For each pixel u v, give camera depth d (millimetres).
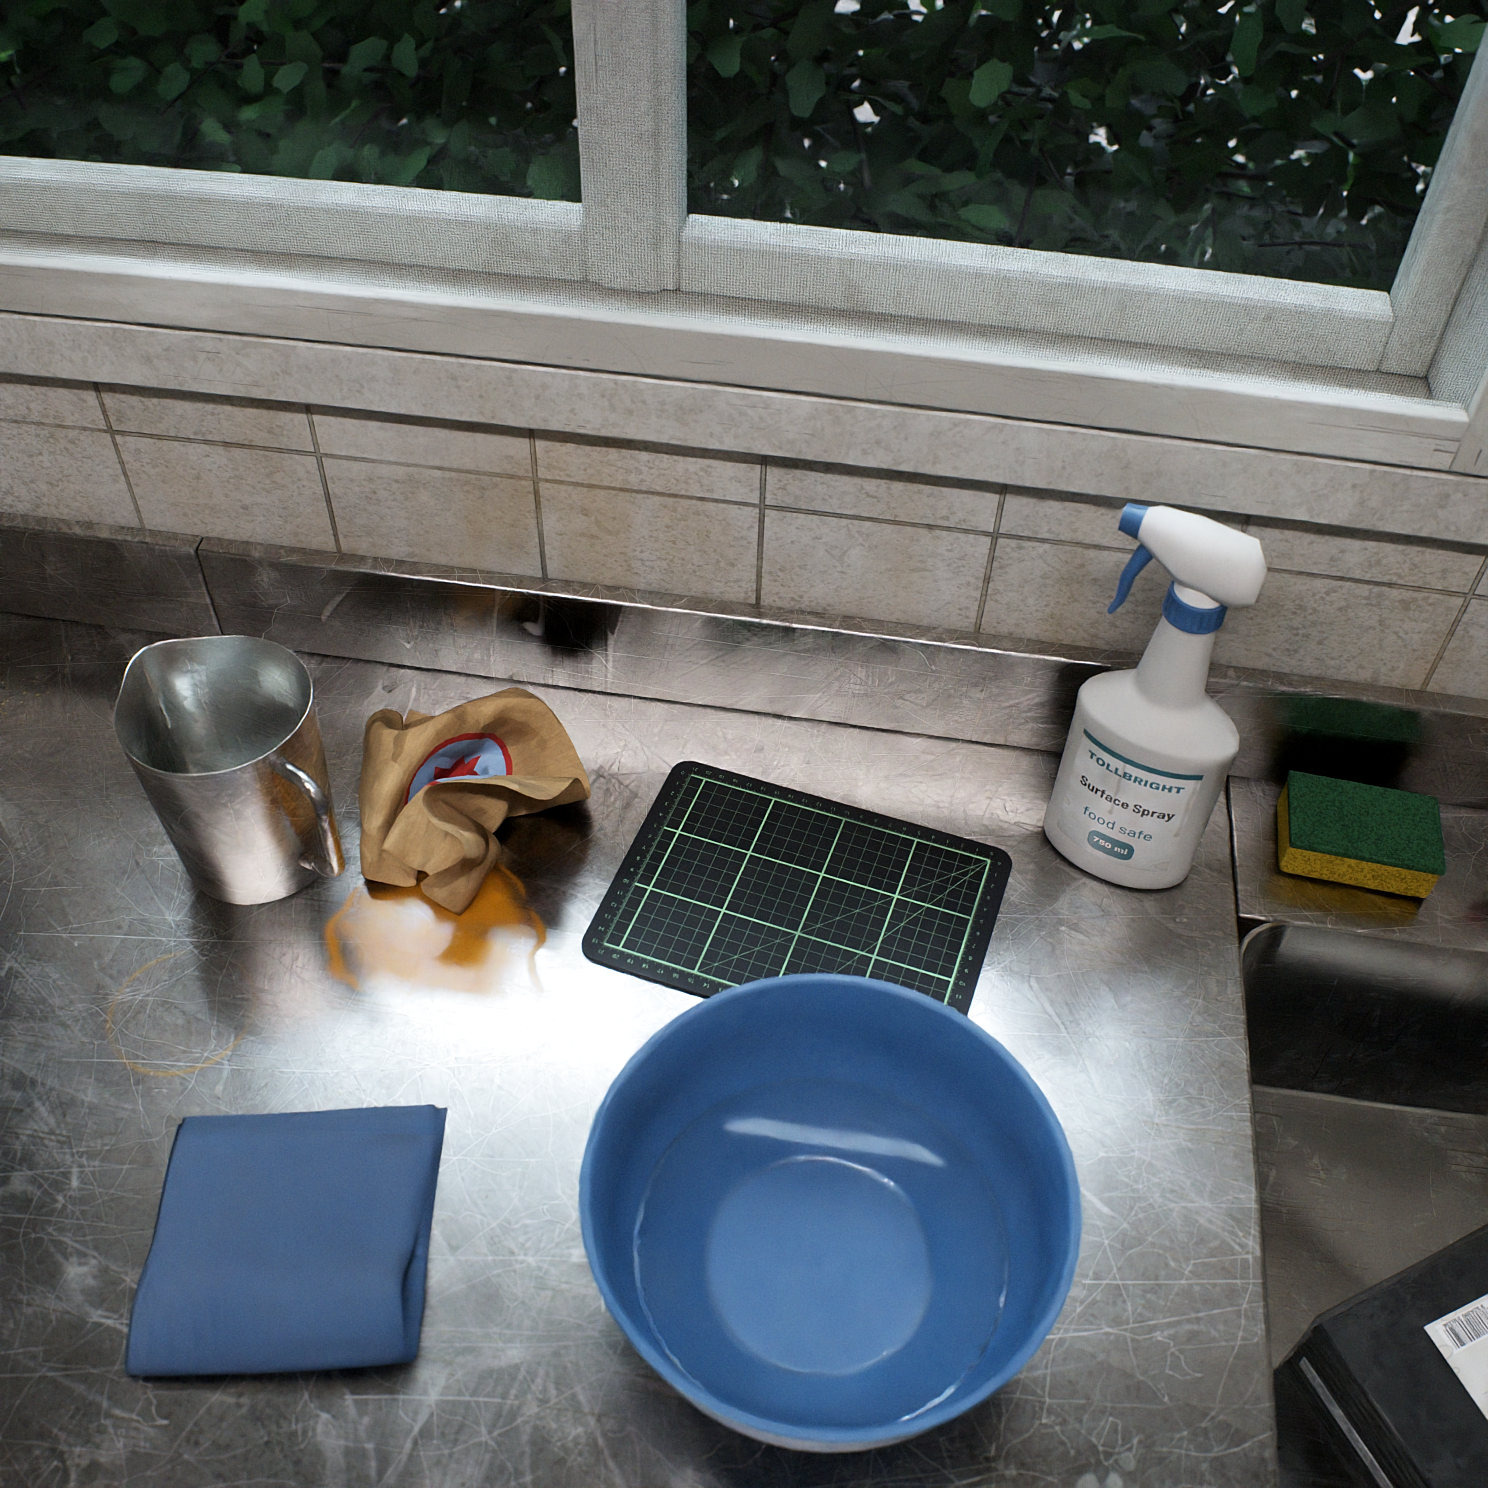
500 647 1041
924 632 979
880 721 1034
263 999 874
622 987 888
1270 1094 1067
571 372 867
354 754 1012
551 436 925
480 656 1051
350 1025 864
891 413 851
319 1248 751
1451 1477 800
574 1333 743
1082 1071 856
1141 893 947
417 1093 834
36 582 1069
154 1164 799
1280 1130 1047
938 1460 704
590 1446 705
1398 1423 821
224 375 907
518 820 975
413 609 1027
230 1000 873
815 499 928
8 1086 828
